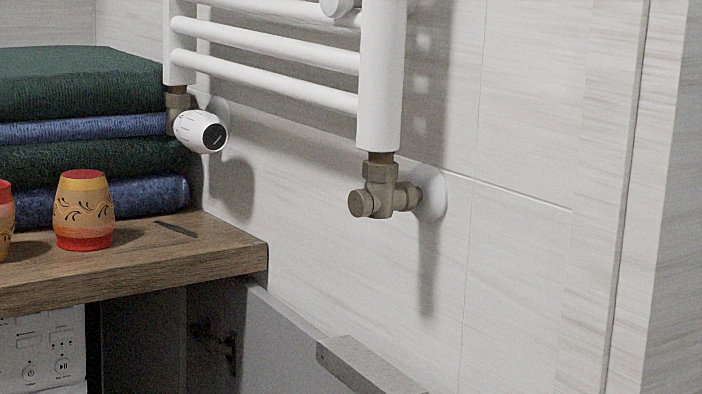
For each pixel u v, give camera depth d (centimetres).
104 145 130.6
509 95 91.2
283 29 120.0
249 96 128.1
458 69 96.2
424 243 103.4
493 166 94.0
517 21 89.4
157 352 160.2
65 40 162.8
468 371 100.2
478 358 98.8
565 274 86.6
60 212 120.3
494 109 93.0
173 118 129.8
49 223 128.9
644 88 78.7
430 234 102.4
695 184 80.3
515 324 94.0
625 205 81.4
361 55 94.6
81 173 122.2
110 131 130.7
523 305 92.9
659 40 77.0
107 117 131.1
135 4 151.9
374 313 111.8
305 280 122.5
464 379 100.8
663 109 77.5
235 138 132.2
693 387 87.0
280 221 125.6
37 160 124.9
